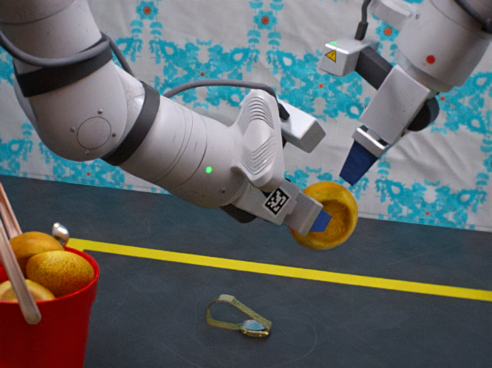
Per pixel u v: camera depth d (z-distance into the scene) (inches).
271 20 58.05
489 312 48.13
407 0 56.13
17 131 63.64
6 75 62.47
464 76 30.82
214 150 29.13
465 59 30.18
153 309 46.33
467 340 44.95
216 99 60.34
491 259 55.24
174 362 41.37
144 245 54.22
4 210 39.24
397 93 31.39
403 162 59.42
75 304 35.52
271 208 31.85
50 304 34.62
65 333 35.88
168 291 48.45
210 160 29.04
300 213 32.39
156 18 59.34
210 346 43.02
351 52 31.50
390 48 57.26
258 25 58.30
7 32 23.42
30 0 22.59
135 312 45.87
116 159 27.68
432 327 46.15
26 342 35.15
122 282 49.14
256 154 29.02
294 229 32.37
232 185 29.93
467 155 58.50
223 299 44.39
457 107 57.65
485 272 53.27
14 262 33.28
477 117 57.62
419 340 44.73
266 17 58.05
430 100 32.12
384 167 59.75
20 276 33.54
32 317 34.35
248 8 58.07
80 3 23.76
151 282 49.38
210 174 29.20
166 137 27.64
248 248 54.77
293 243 55.95
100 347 42.21
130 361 41.18
